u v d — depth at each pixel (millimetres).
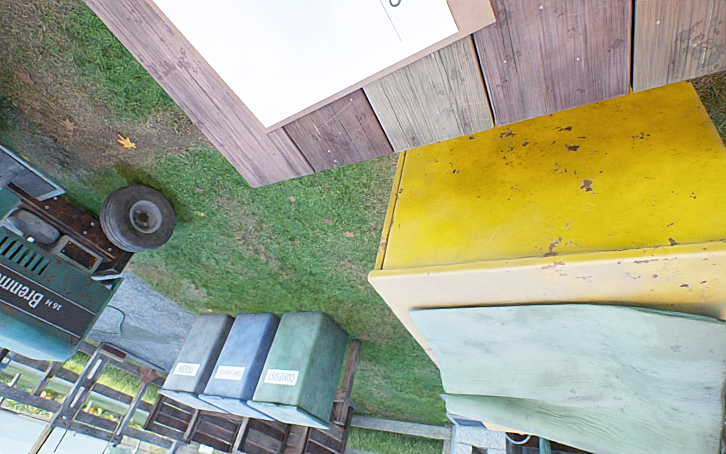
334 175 1819
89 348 5877
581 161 600
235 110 520
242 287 3071
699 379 524
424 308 680
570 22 349
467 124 457
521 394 719
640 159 553
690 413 595
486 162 697
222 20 417
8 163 1721
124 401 6225
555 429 712
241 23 415
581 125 645
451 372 785
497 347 703
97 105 1800
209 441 5822
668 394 583
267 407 2785
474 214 635
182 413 6589
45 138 2091
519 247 557
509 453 4251
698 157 514
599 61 370
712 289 472
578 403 705
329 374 3044
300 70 444
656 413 627
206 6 409
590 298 544
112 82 1648
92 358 5786
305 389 2766
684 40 340
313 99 472
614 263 475
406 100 450
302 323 3127
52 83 1753
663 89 611
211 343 3503
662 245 467
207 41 441
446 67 408
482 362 750
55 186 1806
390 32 387
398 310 709
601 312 539
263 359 3206
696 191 488
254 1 393
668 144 547
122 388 8205
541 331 618
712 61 348
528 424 731
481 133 754
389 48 400
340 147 531
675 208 487
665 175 520
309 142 536
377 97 455
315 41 412
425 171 762
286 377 2866
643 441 647
